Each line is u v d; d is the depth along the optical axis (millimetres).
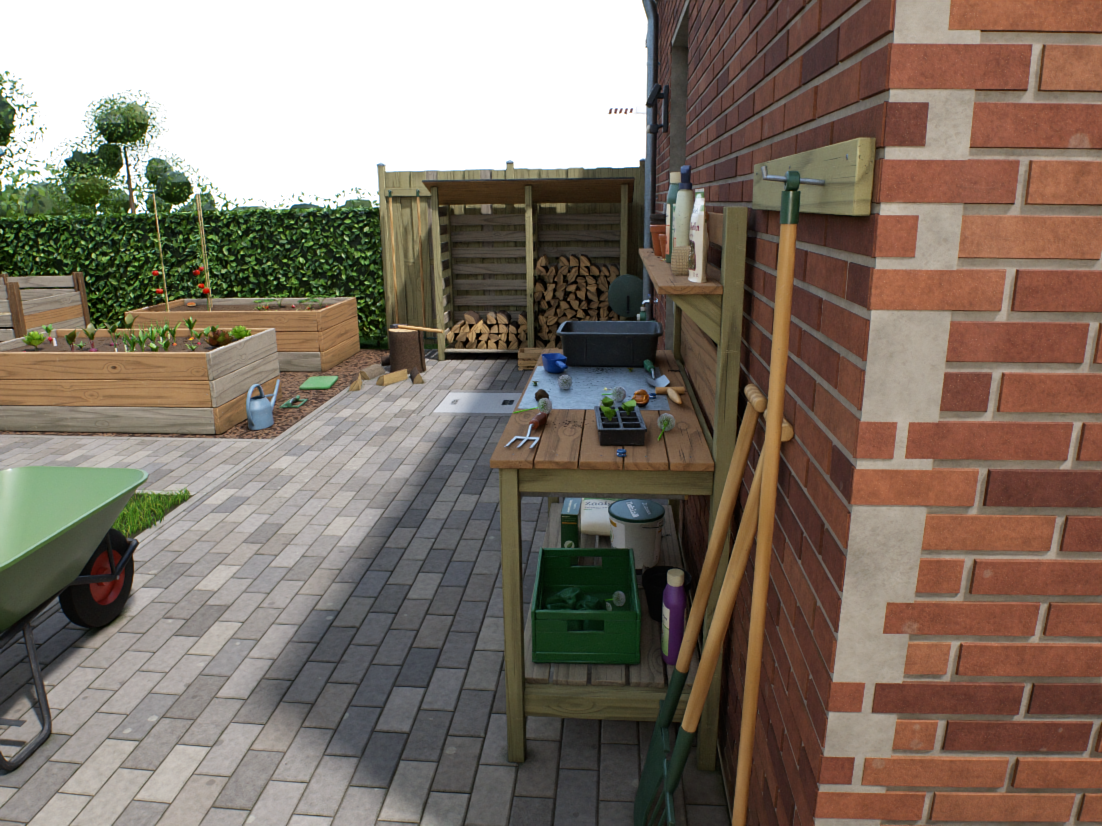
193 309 7513
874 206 901
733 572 1421
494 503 3862
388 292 7807
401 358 6776
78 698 2321
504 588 1921
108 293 8077
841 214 953
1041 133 843
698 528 2677
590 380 2606
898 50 833
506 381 6504
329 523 3641
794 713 1240
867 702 1051
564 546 2658
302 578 3099
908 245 887
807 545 1187
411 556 3290
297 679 2430
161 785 1967
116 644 2620
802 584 1209
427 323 7877
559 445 1919
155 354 4947
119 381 5019
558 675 2067
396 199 7570
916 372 926
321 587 3025
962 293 896
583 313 7182
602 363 2810
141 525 3600
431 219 7613
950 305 901
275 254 7791
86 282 8065
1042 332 901
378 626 2742
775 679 1398
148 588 3015
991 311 903
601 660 2102
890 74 840
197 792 1945
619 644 2090
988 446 942
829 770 1084
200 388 4984
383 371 6854
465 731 2186
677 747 1537
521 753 2049
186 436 5039
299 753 2095
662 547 2830
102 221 7836
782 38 1374
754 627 1200
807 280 1205
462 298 7737
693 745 2119
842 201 944
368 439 4933
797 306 1264
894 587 1002
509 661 1976
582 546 2847
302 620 2783
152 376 4990
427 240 7653
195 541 3449
